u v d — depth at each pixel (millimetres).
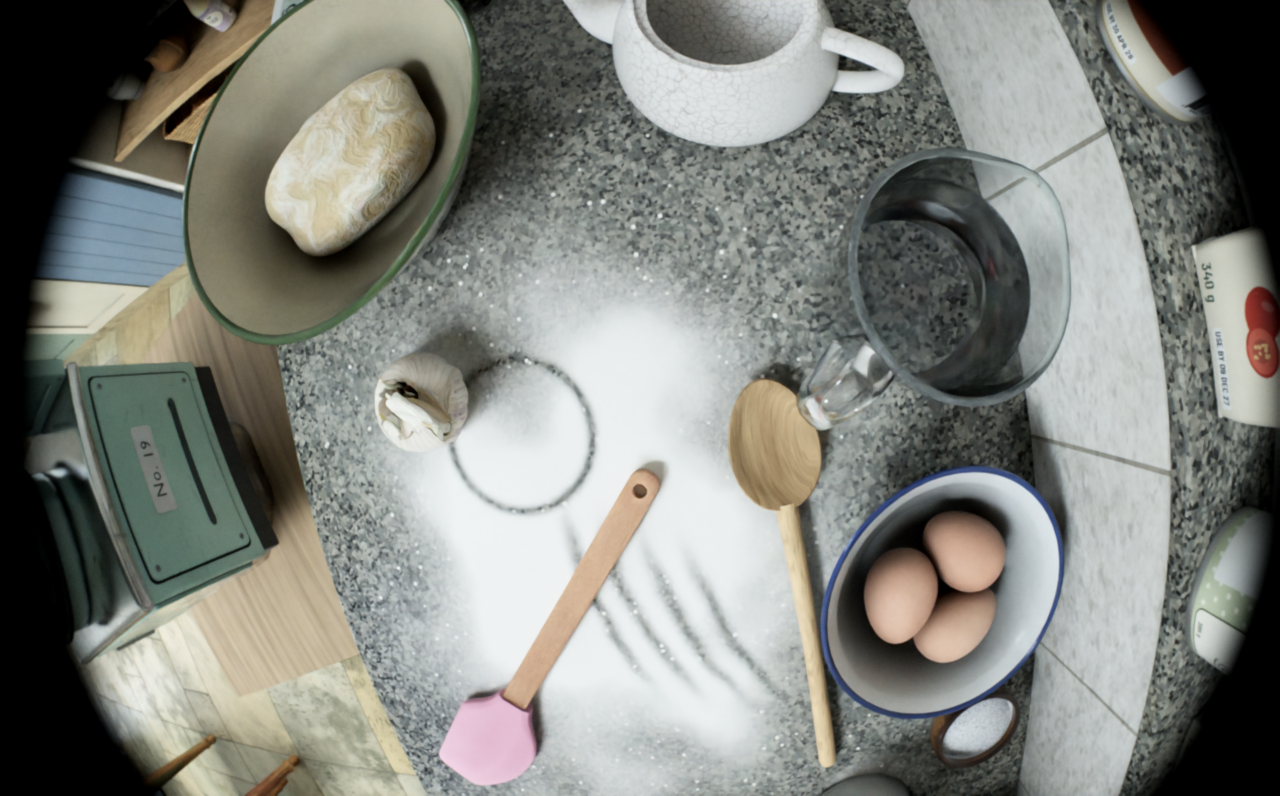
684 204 316
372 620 361
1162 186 138
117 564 253
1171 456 157
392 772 1419
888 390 311
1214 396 141
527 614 345
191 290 1366
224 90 252
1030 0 166
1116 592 211
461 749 347
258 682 525
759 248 313
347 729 1421
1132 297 176
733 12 292
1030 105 207
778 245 312
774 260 313
